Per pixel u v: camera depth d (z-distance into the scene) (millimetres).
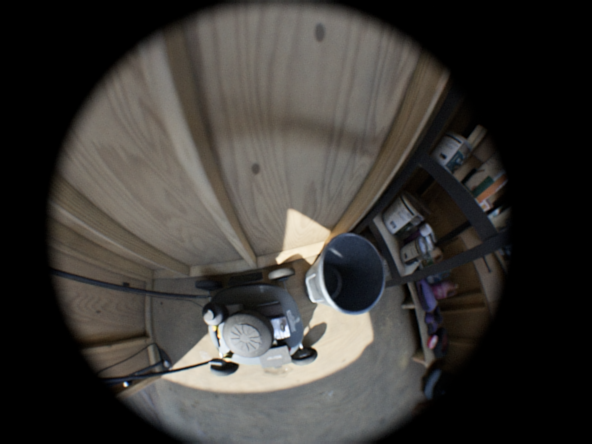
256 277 672
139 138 83
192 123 99
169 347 355
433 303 275
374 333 490
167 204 263
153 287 609
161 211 271
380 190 330
